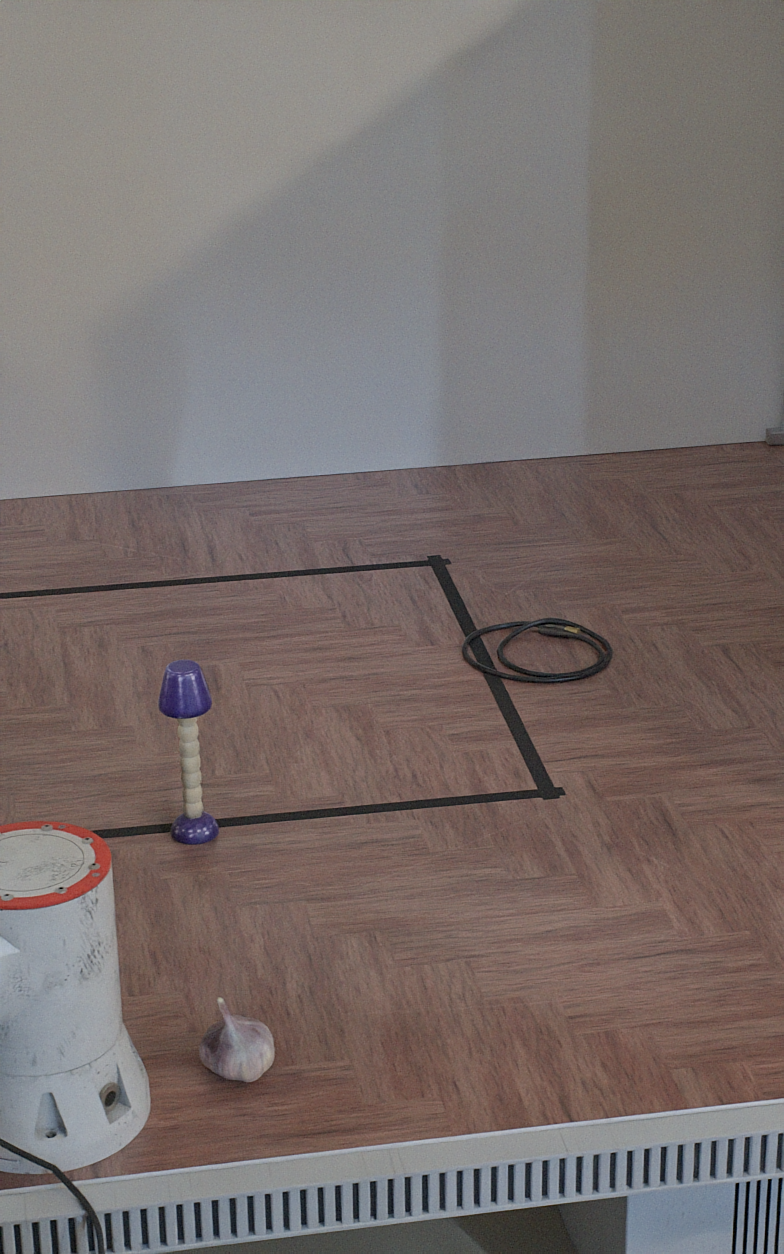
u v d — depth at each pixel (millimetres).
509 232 2883
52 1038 1736
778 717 2382
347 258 2863
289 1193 1754
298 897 2096
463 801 2241
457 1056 1884
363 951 2018
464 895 2095
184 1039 1910
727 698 2420
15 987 1707
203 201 2806
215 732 2371
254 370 2901
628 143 2862
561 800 2241
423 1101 1833
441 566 2719
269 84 2763
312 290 2872
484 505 2878
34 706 2427
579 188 2875
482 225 2874
